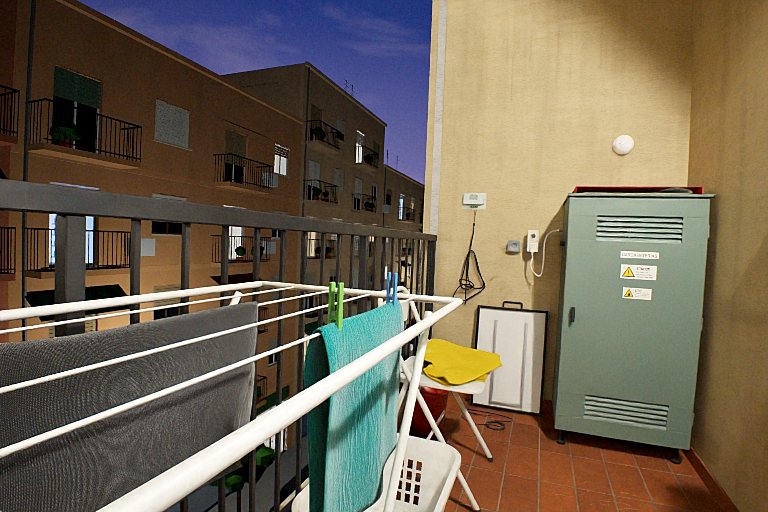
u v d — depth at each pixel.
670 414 1.826
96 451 0.383
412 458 1.480
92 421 0.225
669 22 2.181
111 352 0.403
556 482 1.692
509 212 2.512
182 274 0.802
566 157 2.390
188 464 0.176
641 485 1.676
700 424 1.803
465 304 2.610
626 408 1.894
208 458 0.185
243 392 0.587
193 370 0.501
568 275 1.970
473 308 2.603
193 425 0.502
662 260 1.827
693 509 1.513
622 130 2.282
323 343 0.504
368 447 0.560
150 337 0.450
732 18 1.660
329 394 0.290
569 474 1.756
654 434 1.850
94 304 0.574
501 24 2.500
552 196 2.423
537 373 2.401
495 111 2.527
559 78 2.392
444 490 1.174
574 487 1.660
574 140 2.372
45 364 0.343
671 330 1.820
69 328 0.589
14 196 0.510
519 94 2.474
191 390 0.499
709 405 1.726
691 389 1.795
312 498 0.494
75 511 0.360
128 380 0.414
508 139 2.504
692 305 1.788
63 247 0.582
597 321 1.929
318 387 0.282
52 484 0.343
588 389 1.948
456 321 2.643
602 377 1.925
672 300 1.816
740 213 1.555
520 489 1.636
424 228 2.705
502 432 2.152
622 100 2.277
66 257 0.581
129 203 0.665
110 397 0.394
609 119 2.304
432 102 2.666
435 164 2.674
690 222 1.784
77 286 0.597
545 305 2.451
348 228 1.443
